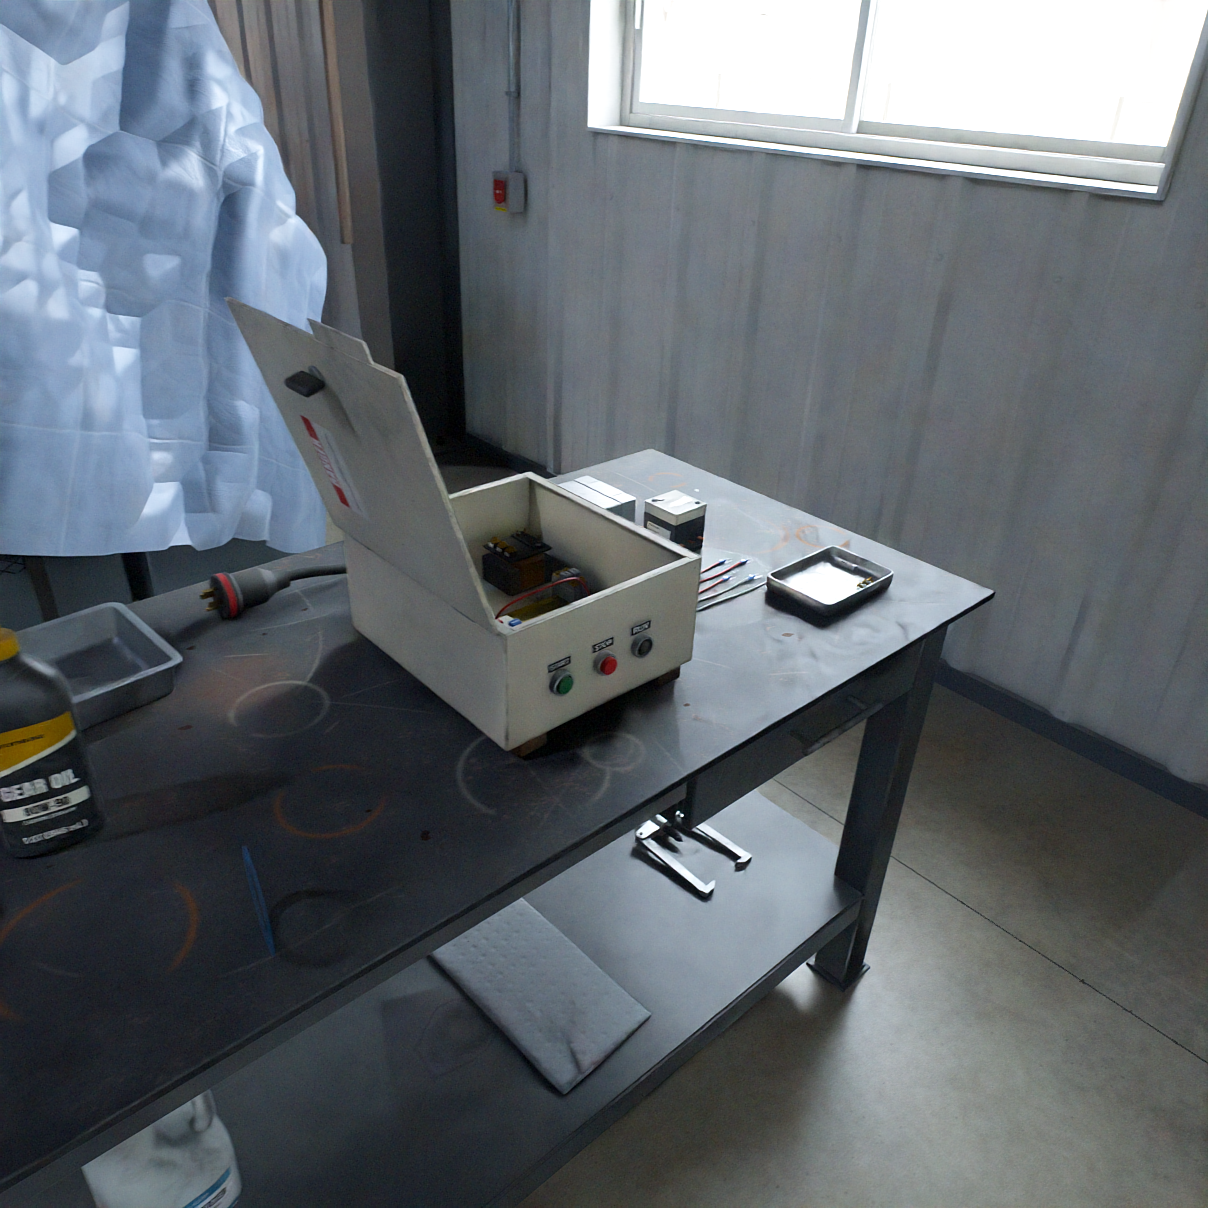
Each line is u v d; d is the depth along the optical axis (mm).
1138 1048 1774
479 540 1371
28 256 2071
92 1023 782
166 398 2557
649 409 3379
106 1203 1103
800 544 1597
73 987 811
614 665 1113
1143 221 2054
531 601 1326
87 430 2271
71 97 2254
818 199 2622
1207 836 2274
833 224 2603
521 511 1403
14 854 927
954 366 2477
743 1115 1636
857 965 1879
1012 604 2563
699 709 1185
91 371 2269
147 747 1086
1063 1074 1723
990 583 2580
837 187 2567
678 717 1170
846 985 1863
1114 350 2177
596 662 1106
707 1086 1680
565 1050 1442
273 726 1127
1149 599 2291
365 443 939
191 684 1194
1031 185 2201
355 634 1308
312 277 2823
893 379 2621
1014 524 2488
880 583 1450
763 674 1257
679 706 1189
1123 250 2100
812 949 1677
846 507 2872
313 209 4691
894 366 2607
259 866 936
